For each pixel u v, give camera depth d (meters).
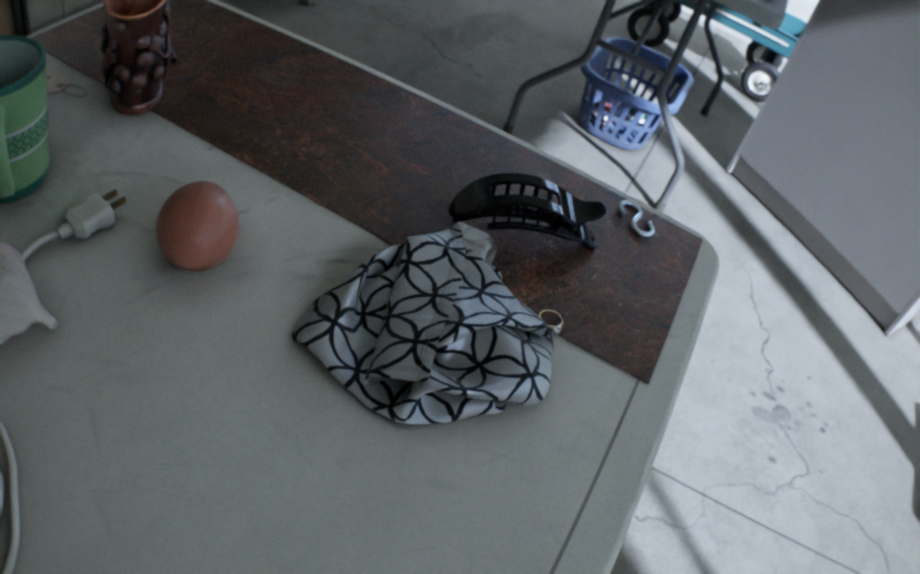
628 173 2.163
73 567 0.314
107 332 0.427
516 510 0.419
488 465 0.437
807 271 2.059
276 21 2.309
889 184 1.839
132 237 0.490
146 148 0.564
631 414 0.497
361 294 0.508
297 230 0.542
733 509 1.357
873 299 1.972
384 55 2.305
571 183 0.684
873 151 1.861
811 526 1.366
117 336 0.427
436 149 0.665
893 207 1.842
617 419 0.491
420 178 0.626
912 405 1.743
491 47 2.554
